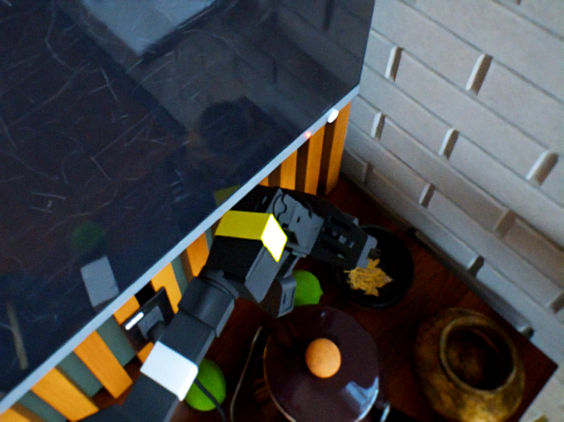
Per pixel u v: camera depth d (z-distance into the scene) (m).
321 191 1.091
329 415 0.762
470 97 0.788
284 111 0.563
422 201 1.026
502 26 0.680
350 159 1.115
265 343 0.843
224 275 0.606
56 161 0.370
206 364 0.892
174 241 0.557
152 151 0.440
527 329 1.011
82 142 0.377
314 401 0.769
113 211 0.450
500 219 0.885
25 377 0.506
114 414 0.547
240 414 0.905
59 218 0.407
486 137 0.803
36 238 0.402
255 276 0.596
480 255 0.990
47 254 0.422
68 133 0.362
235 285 0.602
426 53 0.798
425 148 0.925
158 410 0.553
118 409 0.551
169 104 0.420
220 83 0.452
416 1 0.757
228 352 0.953
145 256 0.532
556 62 0.654
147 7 0.347
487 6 0.679
